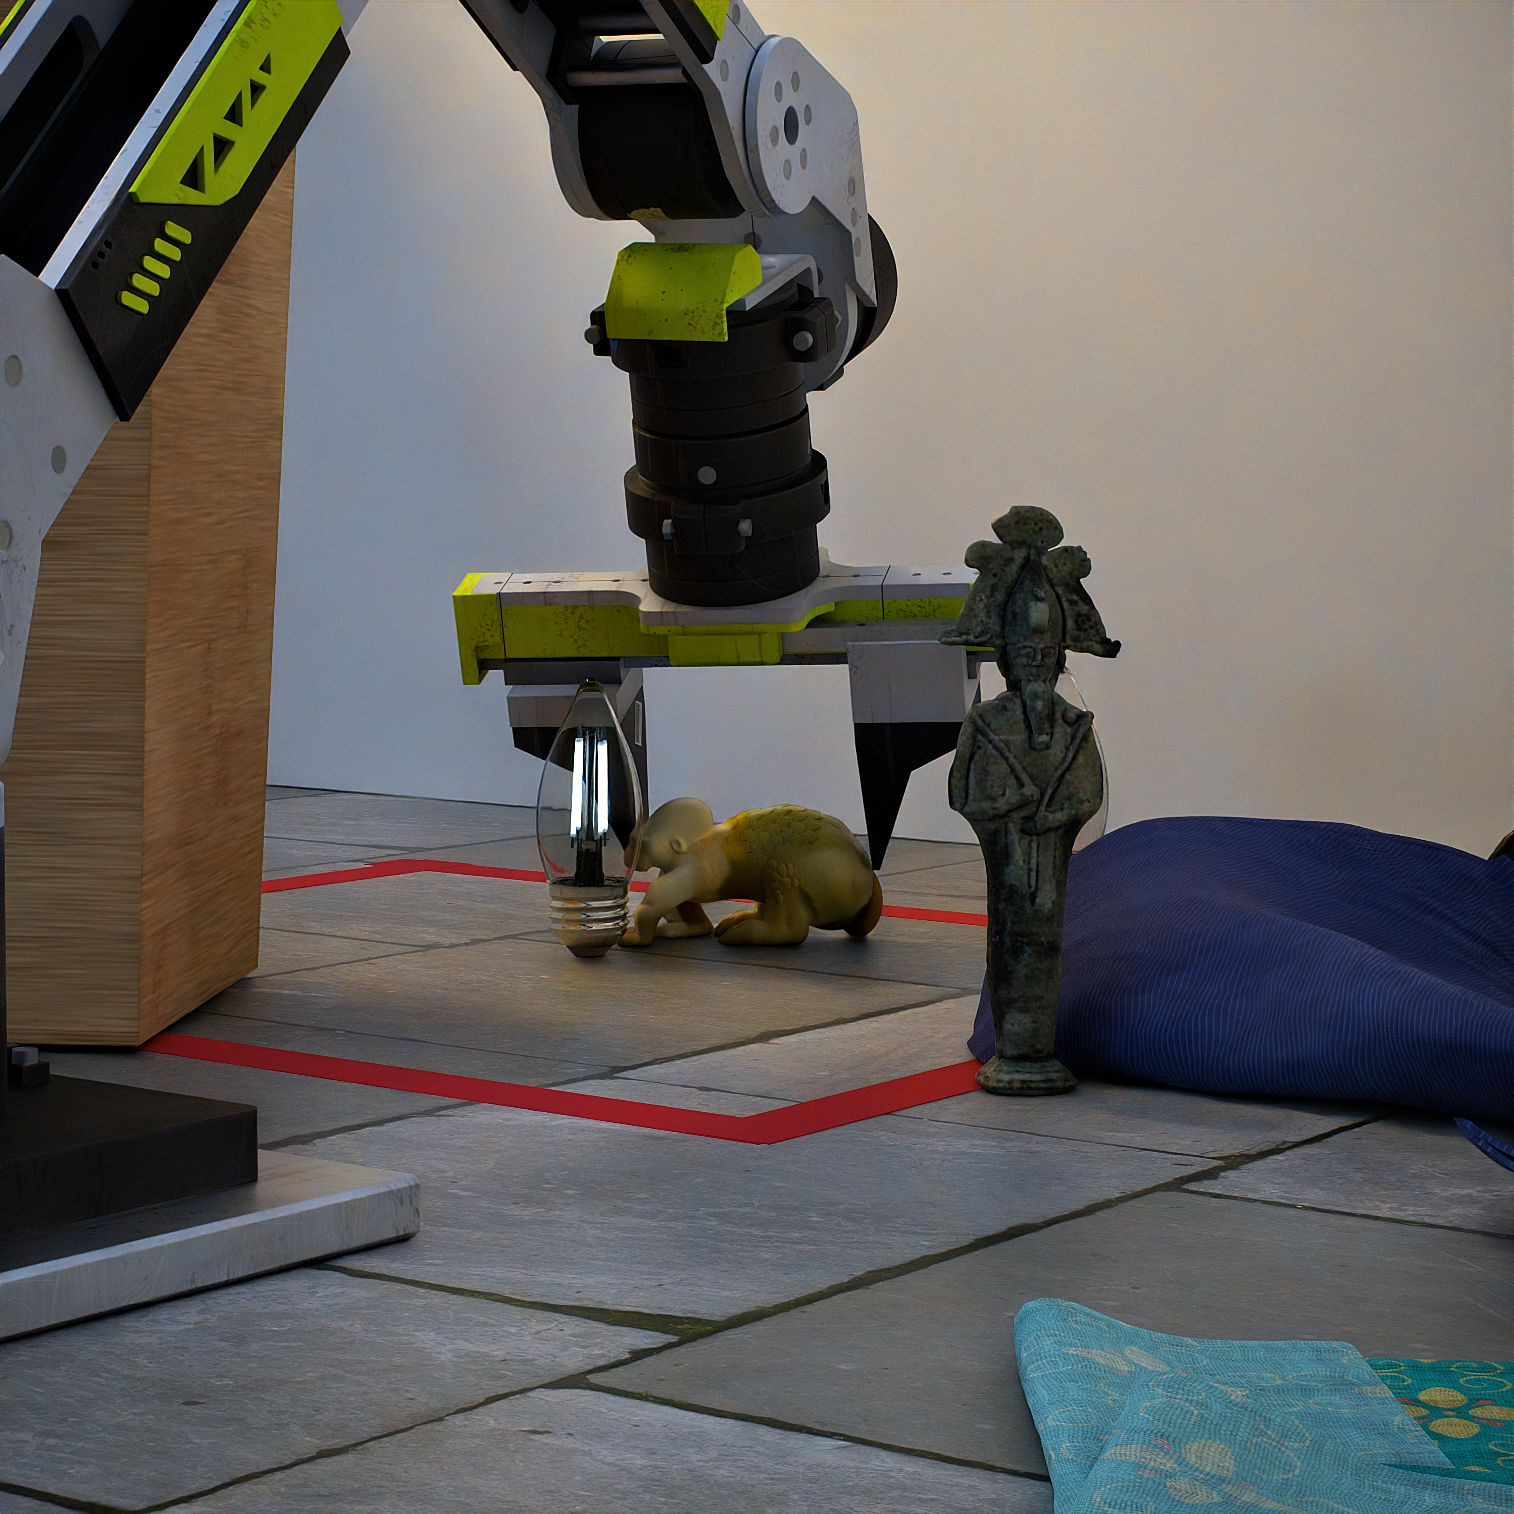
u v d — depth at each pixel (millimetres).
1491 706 1385
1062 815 944
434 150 1674
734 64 1105
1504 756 1383
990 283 1503
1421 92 1385
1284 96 1419
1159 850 1033
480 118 1657
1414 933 1029
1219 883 1002
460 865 1440
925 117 1516
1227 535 1446
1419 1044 899
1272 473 1433
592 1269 747
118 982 996
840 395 1551
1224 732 1453
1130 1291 731
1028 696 941
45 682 986
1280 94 1420
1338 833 1060
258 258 1091
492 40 1092
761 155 1114
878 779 1206
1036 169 1487
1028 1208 809
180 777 1029
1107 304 1471
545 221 1638
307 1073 972
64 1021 999
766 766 1586
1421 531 1397
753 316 1145
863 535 1549
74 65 888
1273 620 1437
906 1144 881
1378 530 1407
